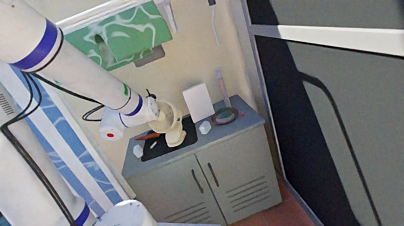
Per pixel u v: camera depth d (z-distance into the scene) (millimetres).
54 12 946
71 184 837
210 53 1152
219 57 1171
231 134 936
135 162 1002
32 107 690
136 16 811
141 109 787
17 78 650
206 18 1078
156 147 1049
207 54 1152
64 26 528
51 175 495
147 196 990
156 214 1046
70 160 786
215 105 1237
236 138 955
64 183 531
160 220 1068
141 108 785
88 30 806
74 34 804
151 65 1119
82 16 525
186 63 1149
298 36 576
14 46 385
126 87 703
